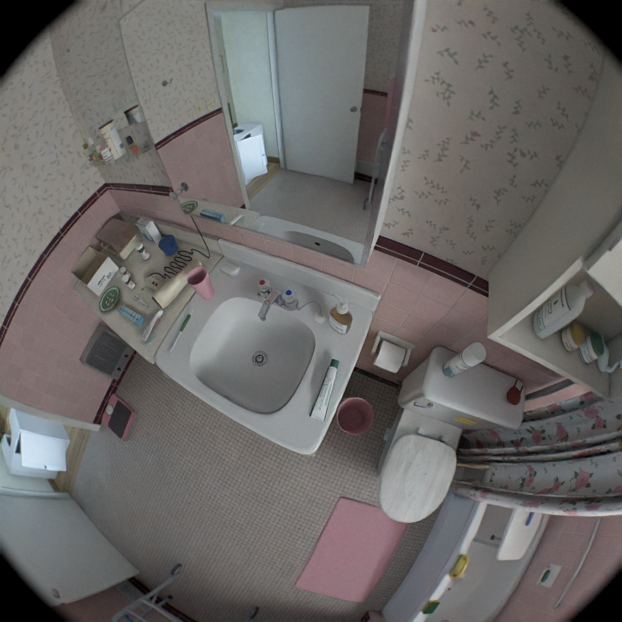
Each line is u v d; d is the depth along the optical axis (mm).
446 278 570
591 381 318
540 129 185
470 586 661
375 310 849
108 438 1234
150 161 628
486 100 207
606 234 125
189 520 1038
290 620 674
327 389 676
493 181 317
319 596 804
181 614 547
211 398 680
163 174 672
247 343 906
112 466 1134
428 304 688
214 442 1313
